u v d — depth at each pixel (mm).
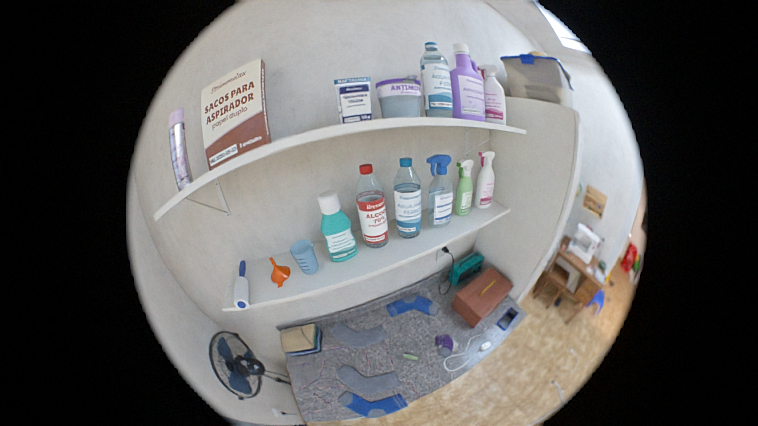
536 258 601
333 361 596
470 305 690
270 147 216
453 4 274
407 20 321
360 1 221
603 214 652
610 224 542
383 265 482
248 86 210
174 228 271
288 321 716
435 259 937
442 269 1023
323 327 776
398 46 384
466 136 657
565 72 199
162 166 160
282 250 553
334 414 319
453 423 471
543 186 508
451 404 681
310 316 759
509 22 343
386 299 875
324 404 364
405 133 556
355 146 512
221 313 506
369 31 321
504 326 622
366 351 655
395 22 319
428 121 306
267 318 651
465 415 518
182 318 223
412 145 587
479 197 670
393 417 645
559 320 951
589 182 807
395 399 407
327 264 499
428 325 758
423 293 947
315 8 191
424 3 268
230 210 407
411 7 279
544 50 487
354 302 832
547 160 451
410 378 508
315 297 712
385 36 348
